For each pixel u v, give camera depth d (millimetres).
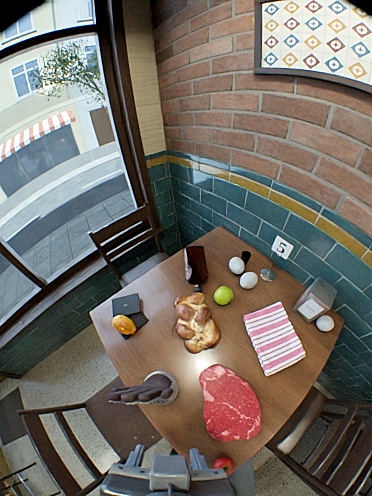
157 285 649
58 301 829
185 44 256
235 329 525
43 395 771
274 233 615
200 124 538
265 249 708
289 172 416
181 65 350
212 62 285
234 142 493
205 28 170
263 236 674
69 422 680
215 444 292
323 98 188
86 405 526
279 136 360
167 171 933
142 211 873
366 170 222
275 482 399
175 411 364
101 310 580
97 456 540
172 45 278
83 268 975
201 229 1065
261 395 379
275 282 632
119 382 629
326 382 766
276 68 193
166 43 275
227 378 412
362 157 212
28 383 798
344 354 552
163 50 313
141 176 838
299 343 447
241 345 489
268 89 268
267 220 607
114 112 536
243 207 671
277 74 208
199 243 787
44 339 916
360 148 203
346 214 335
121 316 503
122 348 490
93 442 616
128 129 616
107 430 459
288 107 274
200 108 476
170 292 627
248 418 327
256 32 123
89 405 529
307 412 475
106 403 551
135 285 652
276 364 420
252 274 590
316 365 407
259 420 319
